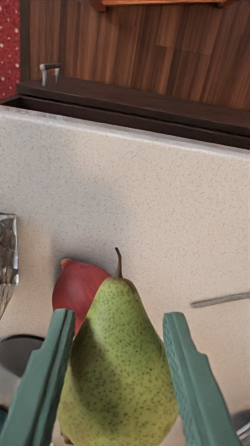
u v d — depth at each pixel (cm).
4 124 25.0
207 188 27.7
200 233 30.2
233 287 33.8
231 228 29.9
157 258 31.8
